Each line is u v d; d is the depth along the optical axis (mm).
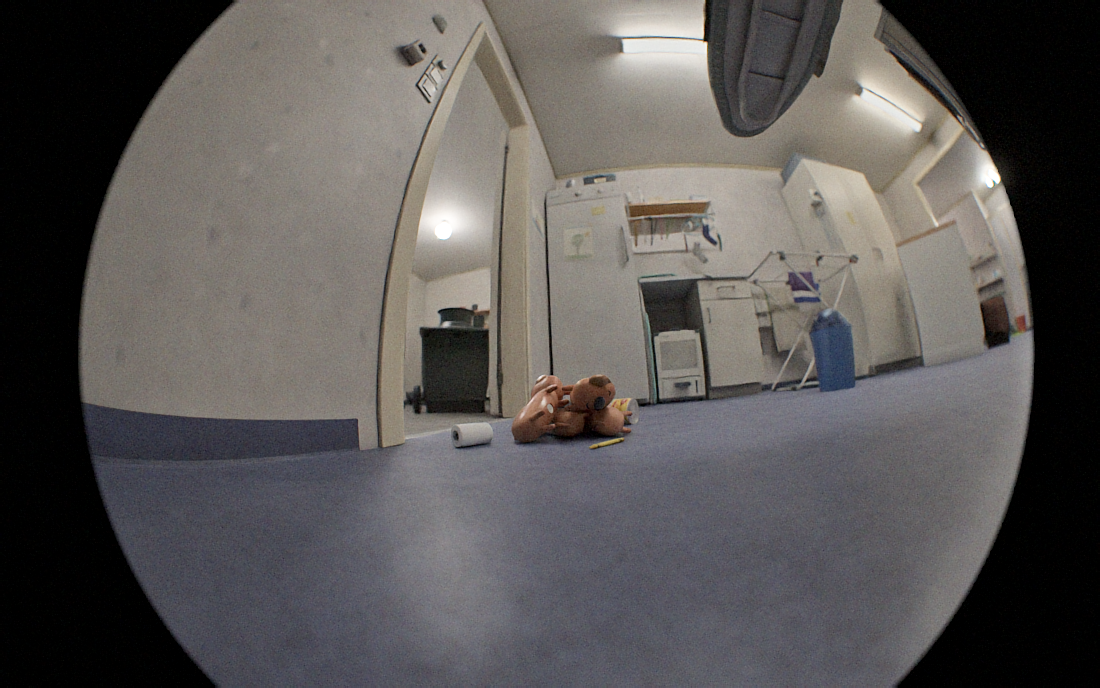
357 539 121
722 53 316
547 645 62
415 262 4375
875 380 838
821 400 634
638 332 1696
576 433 573
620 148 2293
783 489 159
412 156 537
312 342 324
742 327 1660
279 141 199
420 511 184
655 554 120
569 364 1766
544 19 958
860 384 837
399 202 516
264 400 233
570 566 118
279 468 210
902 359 1121
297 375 293
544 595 94
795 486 156
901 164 1022
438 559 119
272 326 253
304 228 293
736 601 67
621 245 1805
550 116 1904
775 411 615
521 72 1424
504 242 1470
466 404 1862
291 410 275
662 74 1380
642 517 171
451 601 84
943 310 565
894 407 259
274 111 163
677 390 1764
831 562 60
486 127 1966
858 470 132
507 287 1420
